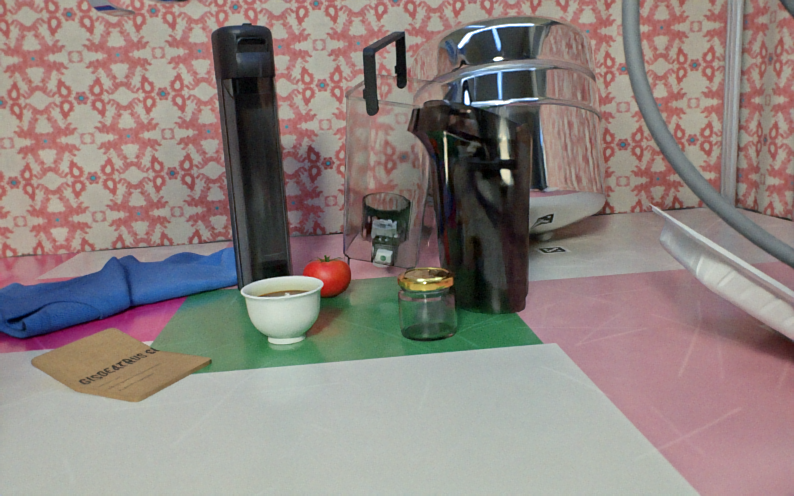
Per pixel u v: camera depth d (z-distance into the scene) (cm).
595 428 46.5
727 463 41.3
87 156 117.3
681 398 50.2
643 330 64.9
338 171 122.5
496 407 50.4
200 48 116.1
